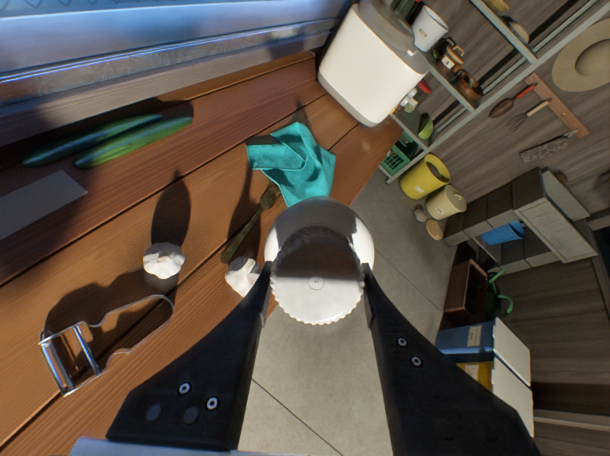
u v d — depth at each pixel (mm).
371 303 109
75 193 346
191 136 479
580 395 1199
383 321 100
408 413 72
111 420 269
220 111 541
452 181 2241
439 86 1866
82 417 259
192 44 402
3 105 261
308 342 1233
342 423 1140
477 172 2088
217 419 72
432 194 2414
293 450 1007
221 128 522
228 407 75
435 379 80
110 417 269
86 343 278
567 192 1783
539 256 1833
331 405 1152
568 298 1568
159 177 414
